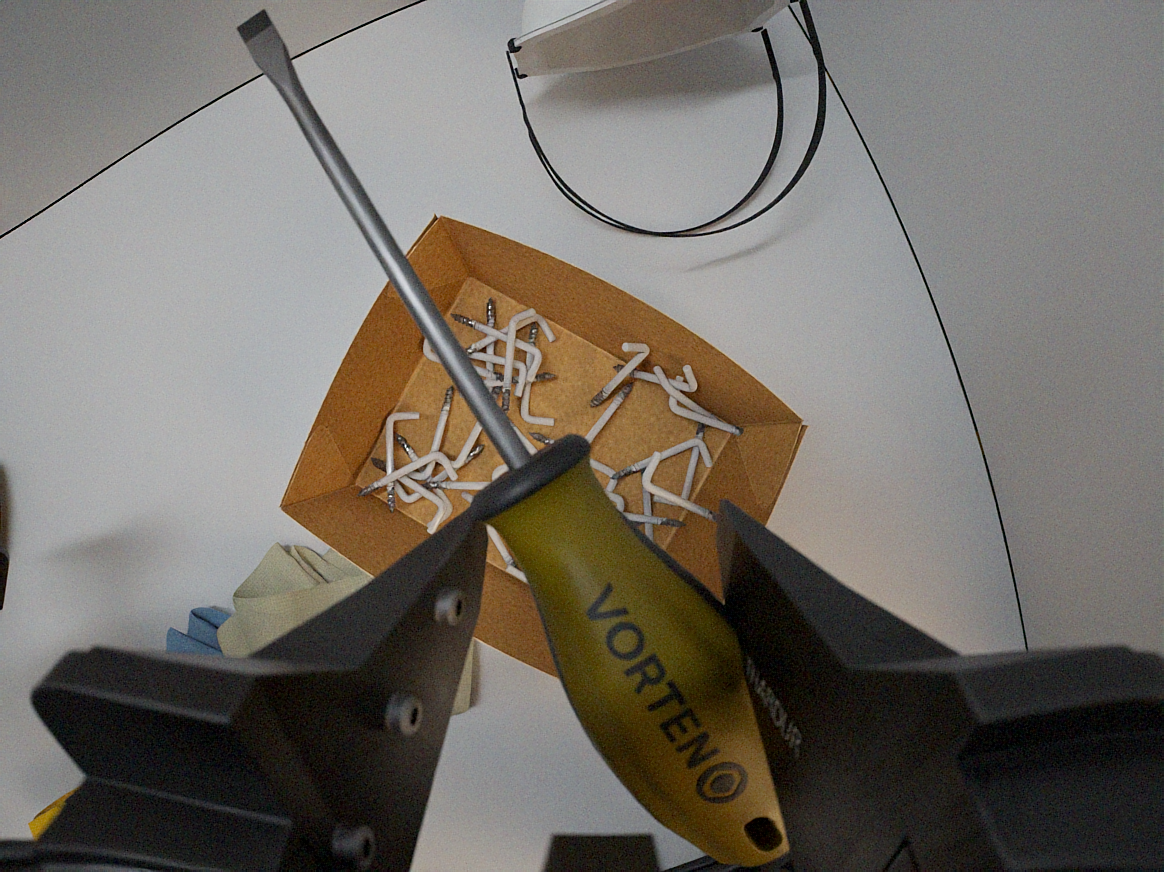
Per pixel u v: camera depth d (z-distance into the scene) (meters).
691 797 0.102
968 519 0.315
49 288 0.305
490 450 0.311
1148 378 0.181
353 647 0.075
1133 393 0.191
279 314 0.308
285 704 0.055
